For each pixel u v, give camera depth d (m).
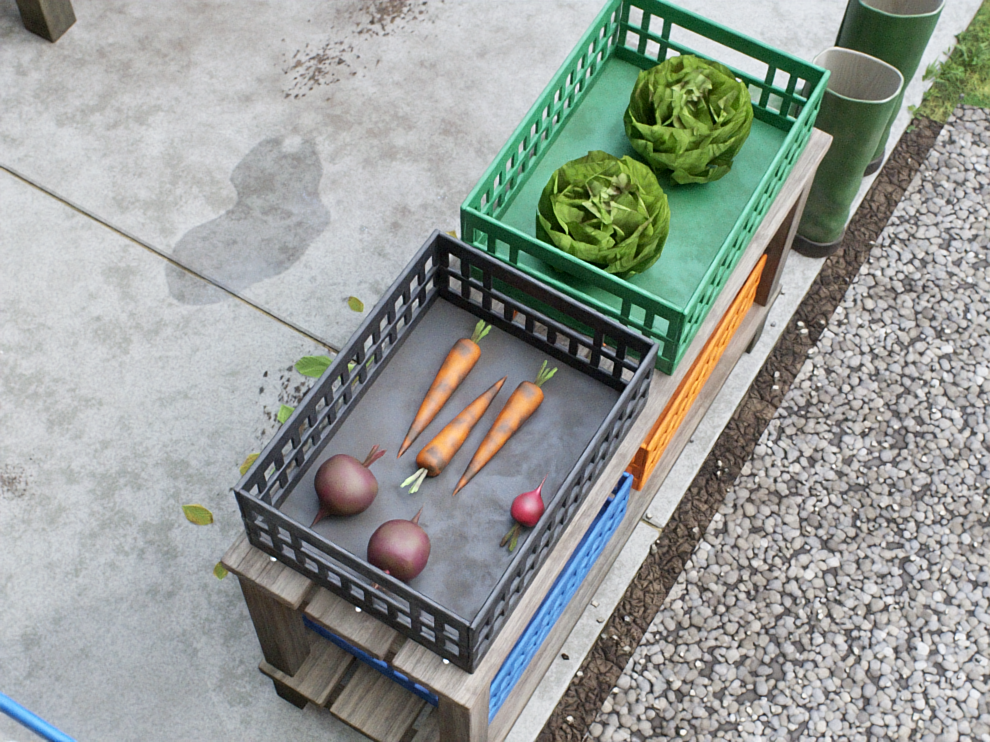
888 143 2.442
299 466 1.568
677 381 1.677
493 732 1.809
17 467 2.093
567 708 1.963
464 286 1.661
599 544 1.885
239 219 2.311
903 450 2.170
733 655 2.008
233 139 2.385
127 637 1.981
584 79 1.820
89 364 2.177
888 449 2.170
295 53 2.477
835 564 2.078
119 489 2.083
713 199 1.793
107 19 2.494
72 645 1.972
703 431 2.169
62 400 2.146
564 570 1.908
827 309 2.283
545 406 1.646
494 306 1.713
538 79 2.474
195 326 2.216
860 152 2.094
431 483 1.595
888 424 2.190
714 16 2.559
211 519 2.066
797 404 2.199
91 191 2.324
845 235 2.351
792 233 1.994
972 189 2.405
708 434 2.167
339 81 2.452
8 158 2.347
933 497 2.135
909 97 2.491
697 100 1.720
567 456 1.617
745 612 2.038
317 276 2.268
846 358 2.241
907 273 2.320
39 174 2.335
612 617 2.027
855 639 2.026
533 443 1.623
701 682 1.987
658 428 1.885
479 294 1.720
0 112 2.390
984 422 2.198
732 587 2.055
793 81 1.773
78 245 2.275
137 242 2.292
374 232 2.311
